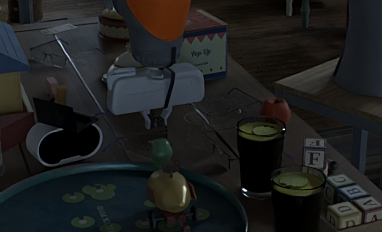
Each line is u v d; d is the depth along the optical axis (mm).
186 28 2057
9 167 1696
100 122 1892
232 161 1713
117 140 1807
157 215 1513
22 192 1592
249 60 4545
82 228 1474
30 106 1874
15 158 1733
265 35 4925
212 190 1595
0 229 1470
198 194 1582
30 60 2262
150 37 1716
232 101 1993
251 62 4517
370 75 2187
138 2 1686
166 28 1708
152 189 1457
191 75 1810
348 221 1420
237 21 5171
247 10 5379
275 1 5563
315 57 4583
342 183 1517
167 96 1807
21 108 1835
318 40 4841
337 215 1418
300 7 5438
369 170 3371
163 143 1487
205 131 1844
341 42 4809
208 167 1691
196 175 1624
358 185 1509
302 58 4570
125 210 1530
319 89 2244
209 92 2044
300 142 1789
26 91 2063
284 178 1386
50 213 1521
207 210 1528
